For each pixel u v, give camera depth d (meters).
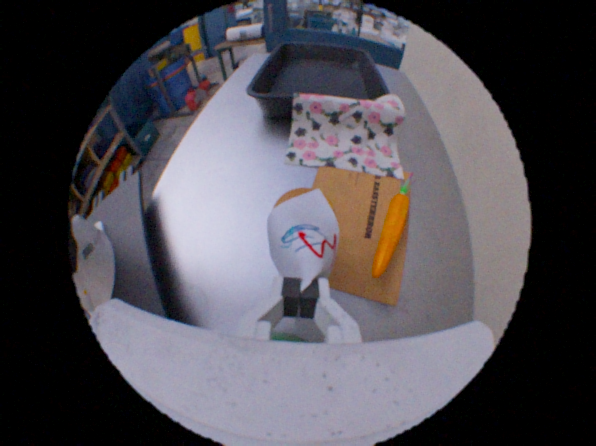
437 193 0.309
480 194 0.286
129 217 0.236
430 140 0.368
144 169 1.511
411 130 0.377
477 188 0.296
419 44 0.401
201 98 1.957
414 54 0.479
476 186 0.299
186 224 0.282
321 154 0.330
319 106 0.311
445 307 0.230
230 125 0.373
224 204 0.296
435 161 0.341
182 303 0.235
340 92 0.424
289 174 0.318
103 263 0.182
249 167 0.325
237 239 0.274
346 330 0.073
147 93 1.699
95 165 0.980
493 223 0.243
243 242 0.272
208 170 0.324
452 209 0.296
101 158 1.004
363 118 0.317
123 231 0.227
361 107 0.301
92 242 0.171
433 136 0.376
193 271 0.254
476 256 0.286
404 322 0.226
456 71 0.265
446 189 0.313
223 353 0.053
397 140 0.340
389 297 0.236
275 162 0.329
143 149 1.511
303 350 0.058
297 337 0.218
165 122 1.802
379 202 0.293
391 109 0.299
